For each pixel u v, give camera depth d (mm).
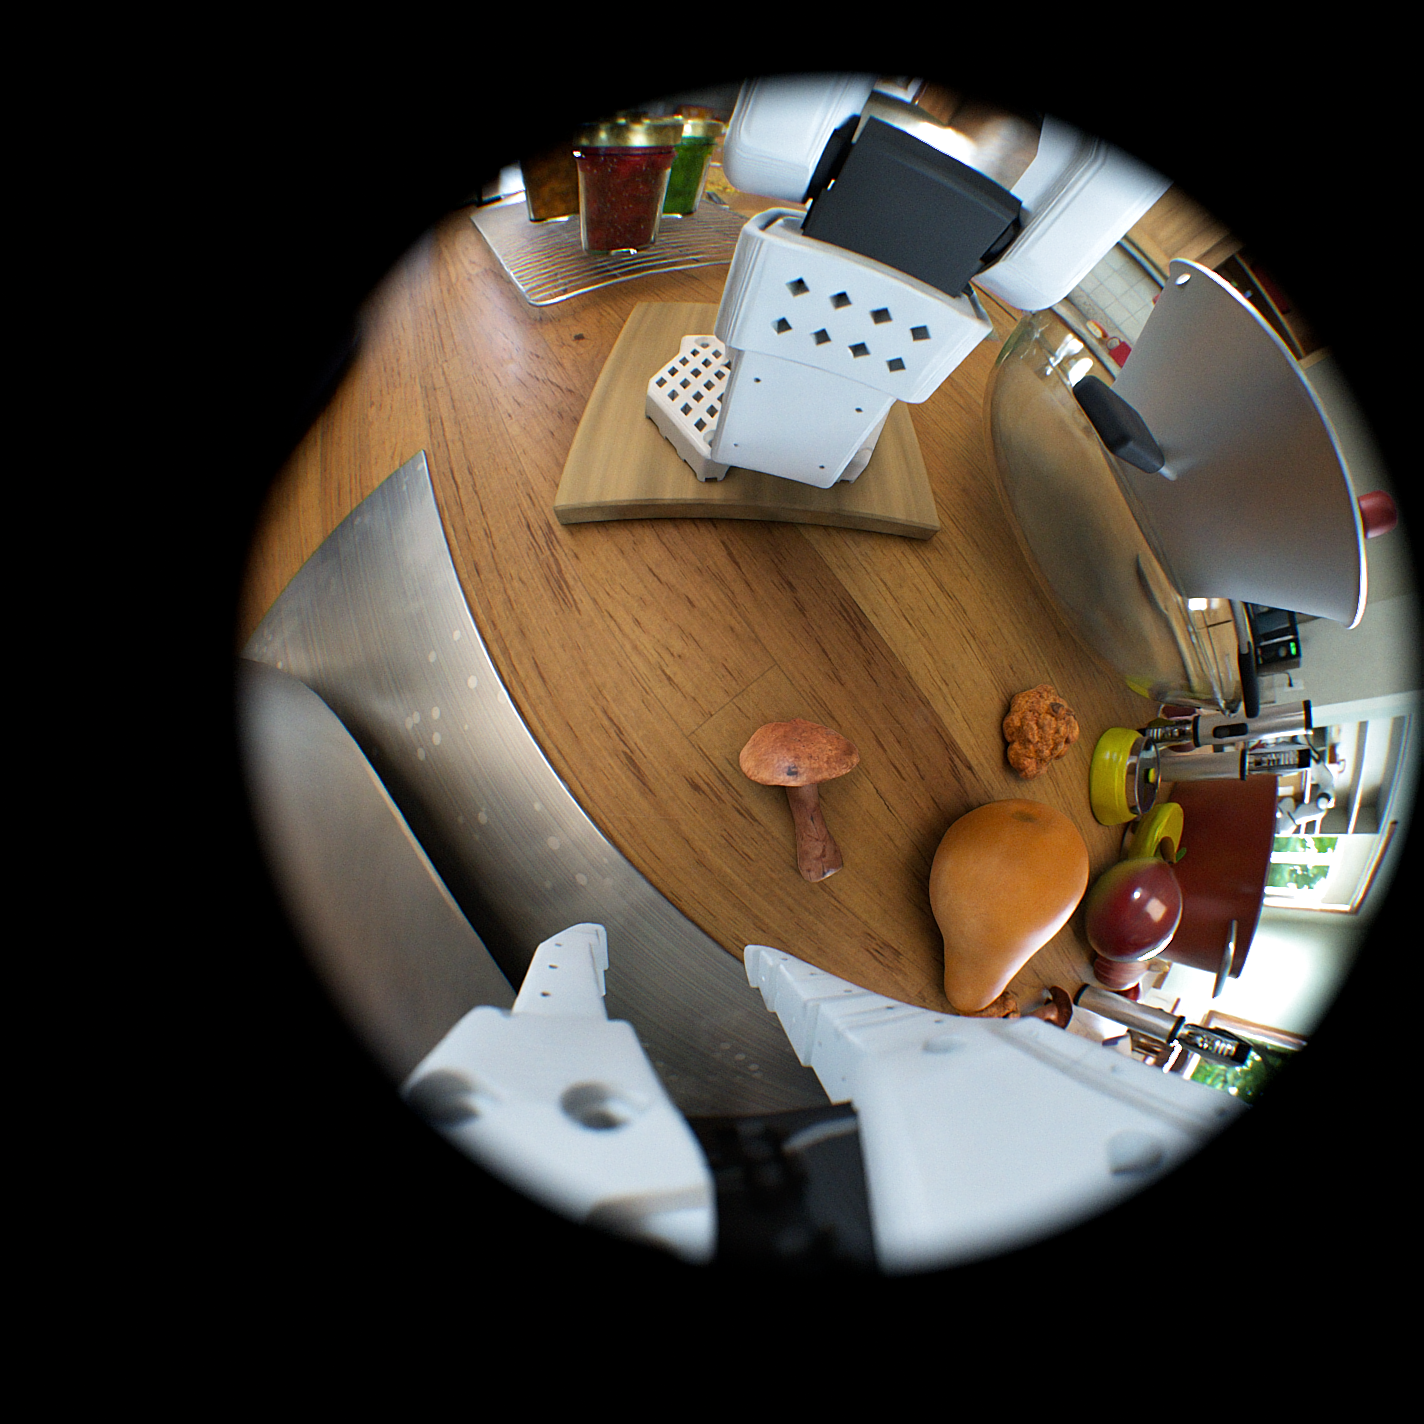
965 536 191
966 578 185
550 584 114
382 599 75
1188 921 172
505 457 107
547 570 114
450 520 95
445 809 81
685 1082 90
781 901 129
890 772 153
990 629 186
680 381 113
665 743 124
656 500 121
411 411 79
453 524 96
